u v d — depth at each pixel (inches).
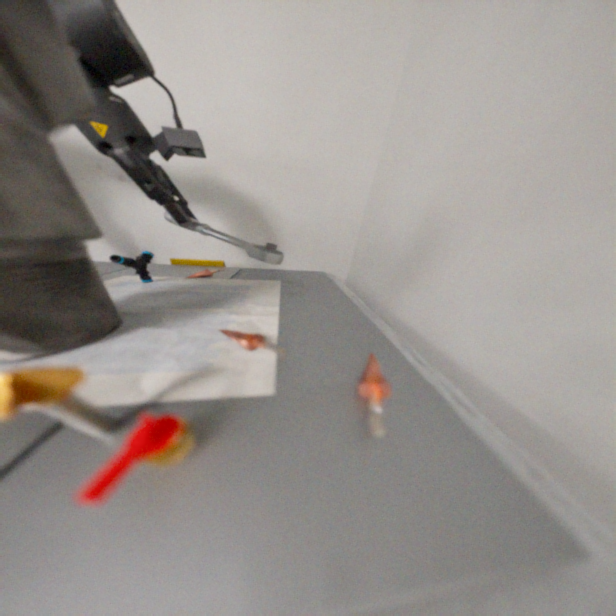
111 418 3.61
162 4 10.90
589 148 5.05
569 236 5.38
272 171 16.57
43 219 4.02
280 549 2.48
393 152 14.43
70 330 5.56
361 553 2.49
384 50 12.82
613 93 4.69
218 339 6.91
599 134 4.90
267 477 3.18
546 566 2.51
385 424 4.25
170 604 2.06
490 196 7.49
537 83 6.13
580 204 5.19
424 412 4.62
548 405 5.75
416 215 11.74
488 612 2.35
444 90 9.80
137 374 5.07
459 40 8.98
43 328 5.04
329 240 21.25
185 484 3.02
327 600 2.15
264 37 11.99
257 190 17.39
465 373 8.39
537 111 6.12
